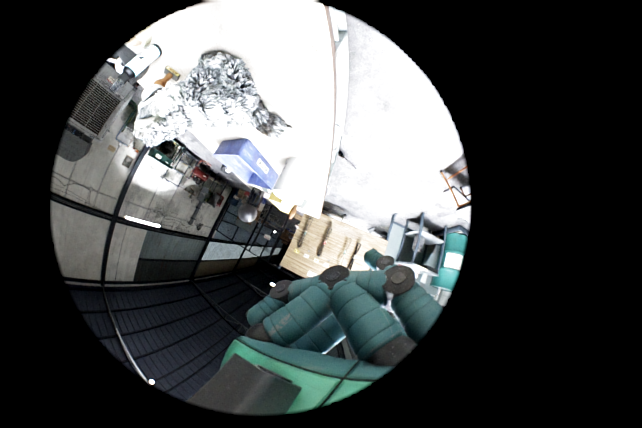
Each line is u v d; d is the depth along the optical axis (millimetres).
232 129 418
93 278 2286
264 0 51
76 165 1524
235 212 8784
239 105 202
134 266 3879
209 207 6710
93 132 1075
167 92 136
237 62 159
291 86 188
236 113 216
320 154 337
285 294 71
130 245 3635
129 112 2321
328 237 2117
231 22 91
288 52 126
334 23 167
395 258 1565
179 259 5971
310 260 2110
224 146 492
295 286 72
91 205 2164
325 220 2218
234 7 64
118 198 2954
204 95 167
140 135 139
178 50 149
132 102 1995
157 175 3944
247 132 401
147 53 123
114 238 3042
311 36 88
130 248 3649
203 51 153
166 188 4419
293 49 118
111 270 2981
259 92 230
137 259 3972
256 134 391
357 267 1786
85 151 1135
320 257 2067
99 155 2063
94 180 2131
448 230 887
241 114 222
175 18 72
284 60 142
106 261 2718
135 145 2922
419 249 1186
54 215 1088
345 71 519
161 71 214
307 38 93
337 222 2131
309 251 2160
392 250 1629
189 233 6104
